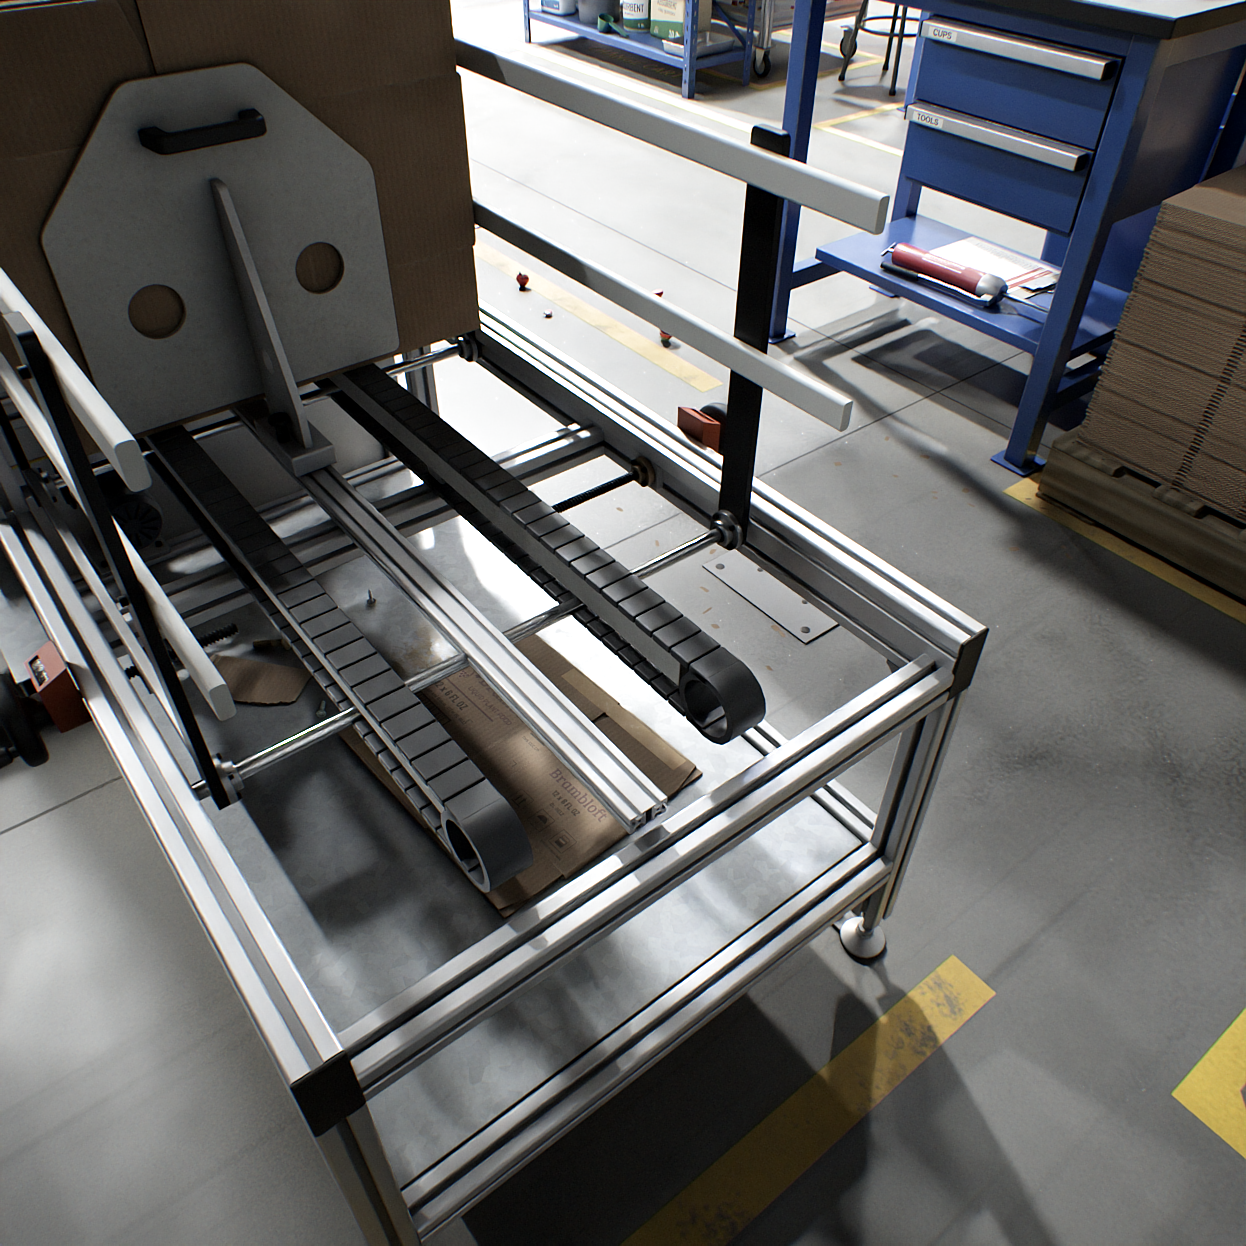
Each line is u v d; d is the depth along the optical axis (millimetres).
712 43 4451
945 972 1334
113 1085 1221
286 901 1168
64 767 1587
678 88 4443
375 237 1196
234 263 1097
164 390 1139
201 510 1137
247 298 1112
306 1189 1136
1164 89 1844
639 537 2034
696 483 1155
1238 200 1721
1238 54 1940
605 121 1001
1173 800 1548
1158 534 1954
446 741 824
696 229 3239
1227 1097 1216
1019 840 1492
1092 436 2006
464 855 814
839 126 4047
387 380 1263
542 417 2376
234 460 1812
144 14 945
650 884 816
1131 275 2459
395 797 1276
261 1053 1251
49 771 1581
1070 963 1345
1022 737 1641
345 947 1125
